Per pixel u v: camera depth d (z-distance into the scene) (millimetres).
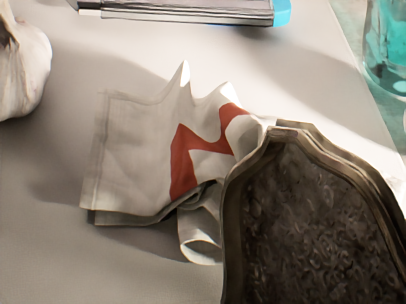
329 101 563
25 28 480
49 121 492
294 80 573
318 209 294
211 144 470
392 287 265
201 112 509
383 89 592
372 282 273
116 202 445
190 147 456
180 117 470
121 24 581
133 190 457
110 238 435
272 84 564
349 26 647
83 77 529
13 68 464
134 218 447
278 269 316
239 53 584
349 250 282
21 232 426
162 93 519
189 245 439
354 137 539
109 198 446
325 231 292
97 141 483
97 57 548
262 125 446
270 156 310
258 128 449
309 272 301
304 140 286
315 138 288
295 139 289
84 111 505
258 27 613
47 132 485
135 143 488
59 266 415
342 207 284
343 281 285
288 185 308
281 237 313
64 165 468
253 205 326
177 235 446
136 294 411
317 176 293
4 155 464
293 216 307
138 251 432
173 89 507
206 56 573
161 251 435
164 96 515
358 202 277
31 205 441
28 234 426
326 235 292
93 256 424
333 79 583
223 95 483
